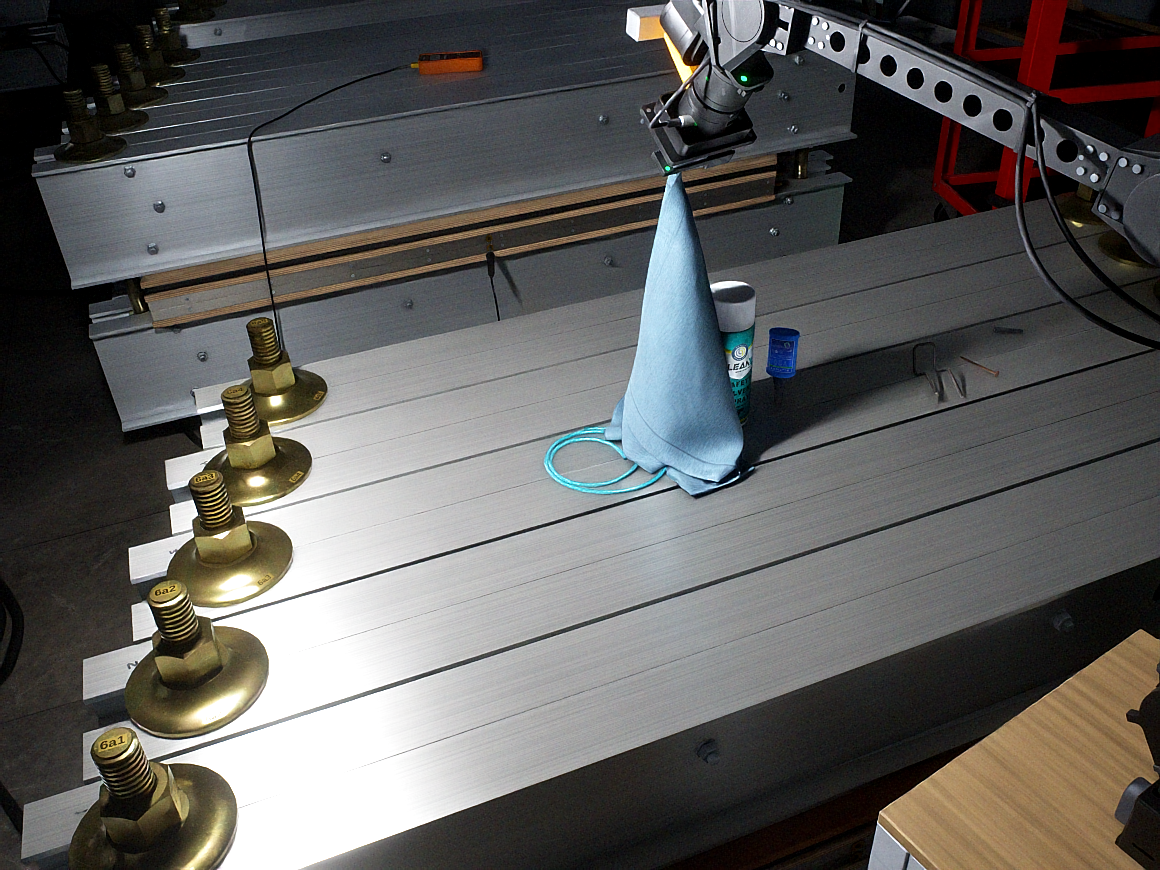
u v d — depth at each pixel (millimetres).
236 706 985
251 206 2197
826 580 1104
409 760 936
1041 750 945
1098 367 1426
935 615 1054
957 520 1174
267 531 1195
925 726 1176
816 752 1117
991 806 899
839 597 1082
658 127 991
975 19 2941
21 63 4733
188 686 986
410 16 3194
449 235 2333
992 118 747
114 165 2053
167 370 2318
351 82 2370
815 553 1139
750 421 1355
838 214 2793
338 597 1116
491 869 1007
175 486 1302
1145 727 804
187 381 2349
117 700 1054
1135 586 1188
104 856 848
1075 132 700
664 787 1044
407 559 1161
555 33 2670
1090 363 1435
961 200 3044
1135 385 1385
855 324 1554
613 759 933
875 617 1056
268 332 1378
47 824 896
